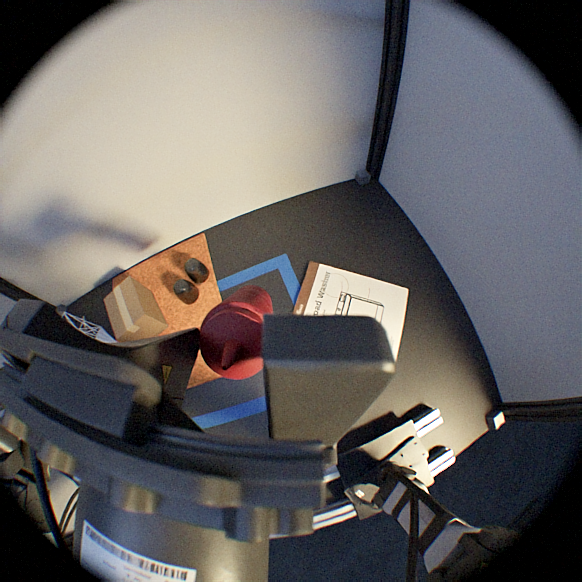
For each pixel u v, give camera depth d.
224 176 0.574
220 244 0.699
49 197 0.342
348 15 0.227
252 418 0.514
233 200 0.666
